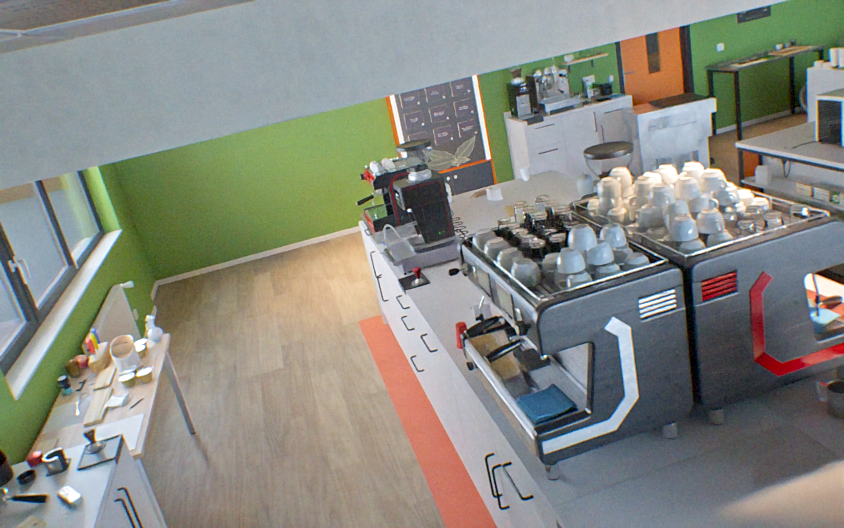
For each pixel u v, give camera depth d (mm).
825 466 2034
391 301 4834
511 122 8277
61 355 4300
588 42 2672
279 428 4577
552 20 2615
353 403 4681
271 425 4632
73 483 2777
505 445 2533
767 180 5255
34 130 2298
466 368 2992
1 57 2218
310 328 5996
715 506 1977
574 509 2079
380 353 5287
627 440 2326
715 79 9022
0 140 2282
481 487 3296
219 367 5638
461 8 2522
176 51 2335
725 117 9212
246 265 8061
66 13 1472
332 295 6616
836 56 7164
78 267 5579
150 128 2382
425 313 3608
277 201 8099
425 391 4609
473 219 4934
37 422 3700
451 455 3931
